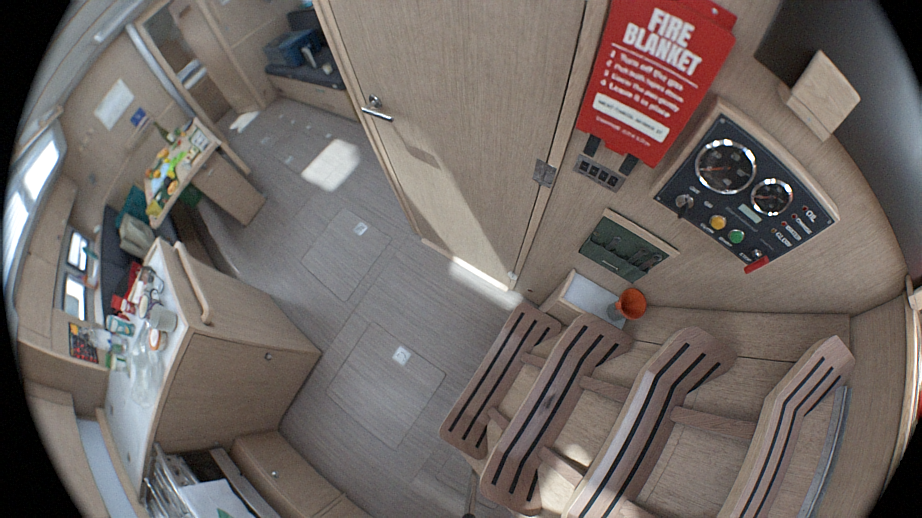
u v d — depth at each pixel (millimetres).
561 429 722
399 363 1350
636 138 344
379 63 554
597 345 777
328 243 1651
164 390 435
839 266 202
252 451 825
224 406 731
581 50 312
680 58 210
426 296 1497
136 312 546
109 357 354
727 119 229
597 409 685
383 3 387
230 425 779
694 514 276
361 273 1561
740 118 216
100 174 803
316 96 2084
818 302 281
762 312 444
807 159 181
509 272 1273
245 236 1706
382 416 1233
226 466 637
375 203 1760
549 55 350
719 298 533
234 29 1495
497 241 1062
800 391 221
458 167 778
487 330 1414
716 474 308
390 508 1022
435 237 1486
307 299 1499
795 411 224
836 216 160
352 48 543
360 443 1166
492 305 1468
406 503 1028
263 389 958
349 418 1222
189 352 538
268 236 1694
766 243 301
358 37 499
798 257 283
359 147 1991
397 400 1270
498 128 557
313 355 1266
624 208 537
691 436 422
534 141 531
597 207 589
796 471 152
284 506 702
